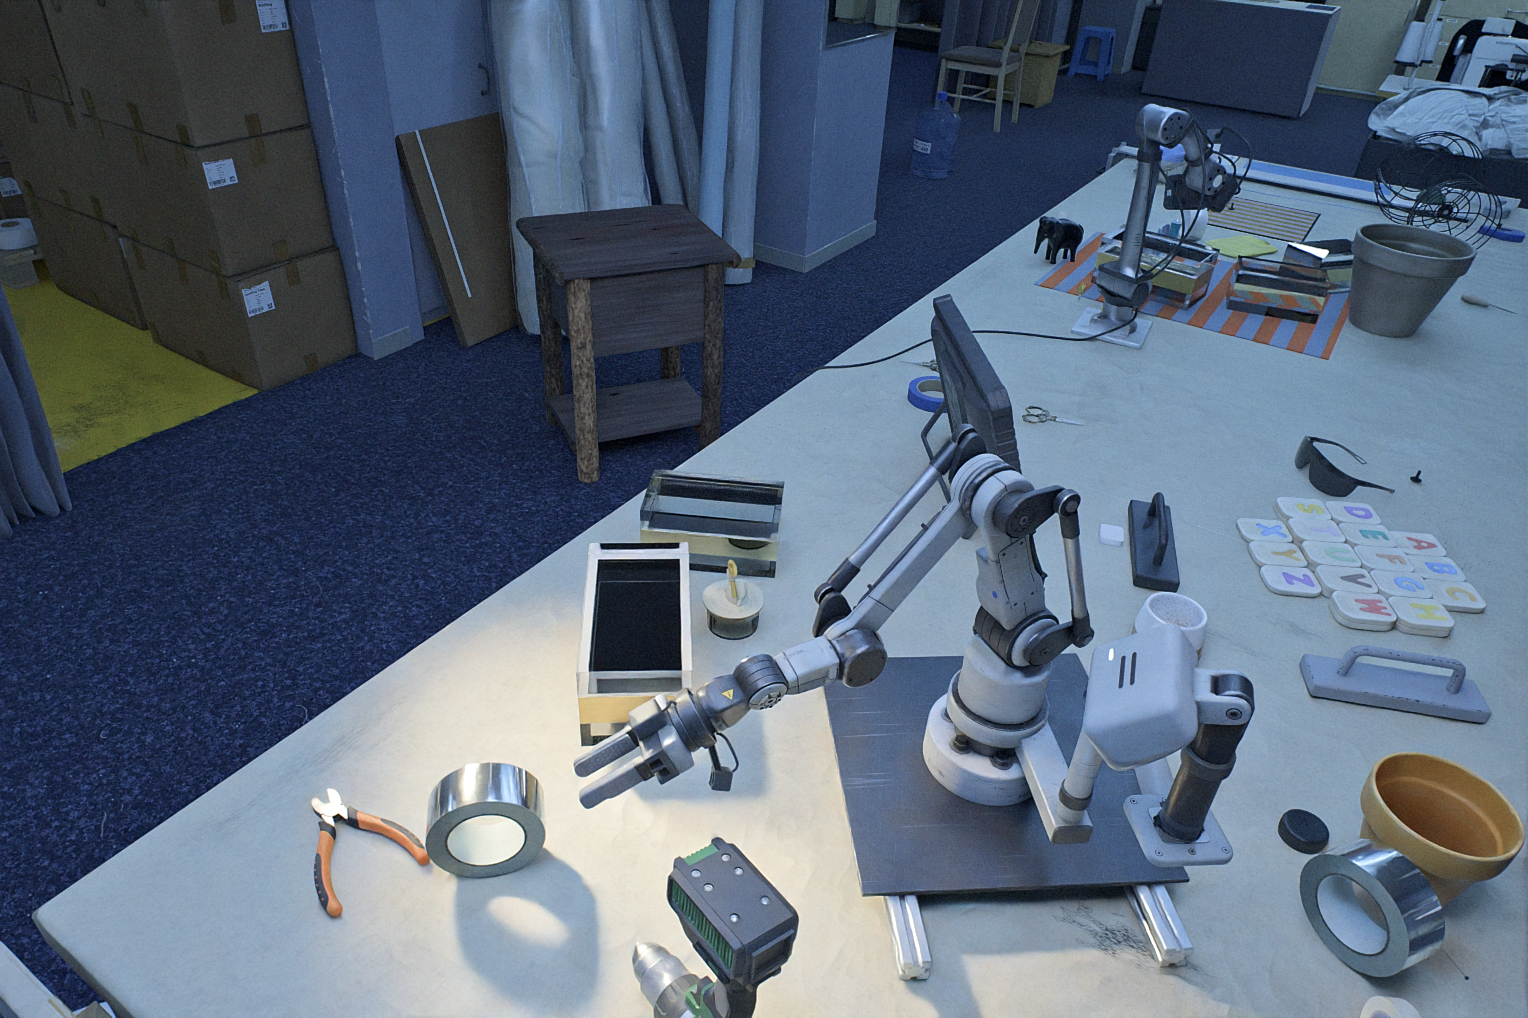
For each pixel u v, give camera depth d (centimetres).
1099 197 324.2
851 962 100.7
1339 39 891.6
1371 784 106.5
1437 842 111.7
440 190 380.9
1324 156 722.7
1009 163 666.7
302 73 336.6
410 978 97.2
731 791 117.9
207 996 94.8
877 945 102.4
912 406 199.5
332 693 241.0
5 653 246.9
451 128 382.4
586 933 102.0
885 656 95.6
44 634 253.1
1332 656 142.9
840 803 117.1
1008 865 106.5
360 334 386.2
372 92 347.8
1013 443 148.9
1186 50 835.0
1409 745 129.2
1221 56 823.2
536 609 143.1
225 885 104.5
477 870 105.8
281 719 233.4
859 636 95.0
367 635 258.4
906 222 554.8
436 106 379.2
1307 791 122.0
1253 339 234.2
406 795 115.2
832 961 100.7
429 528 298.1
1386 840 104.1
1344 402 209.9
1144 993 99.5
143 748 224.4
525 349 400.7
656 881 107.4
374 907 103.3
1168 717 63.7
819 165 462.7
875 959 101.1
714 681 91.9
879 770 116.5
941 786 114.9
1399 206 318.6
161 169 330.6
